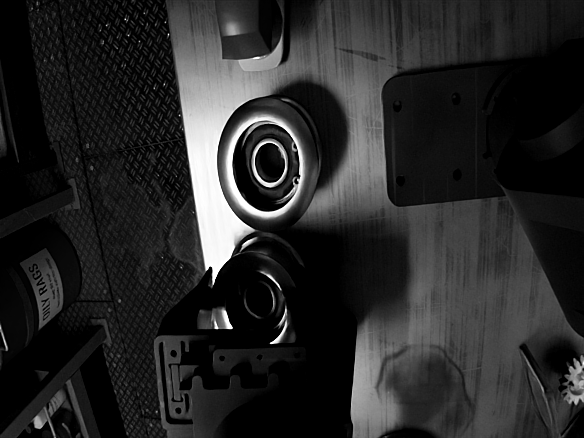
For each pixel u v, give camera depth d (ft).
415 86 0.742
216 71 0.850
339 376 0.689
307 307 0.793
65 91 4.209
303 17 0.783
